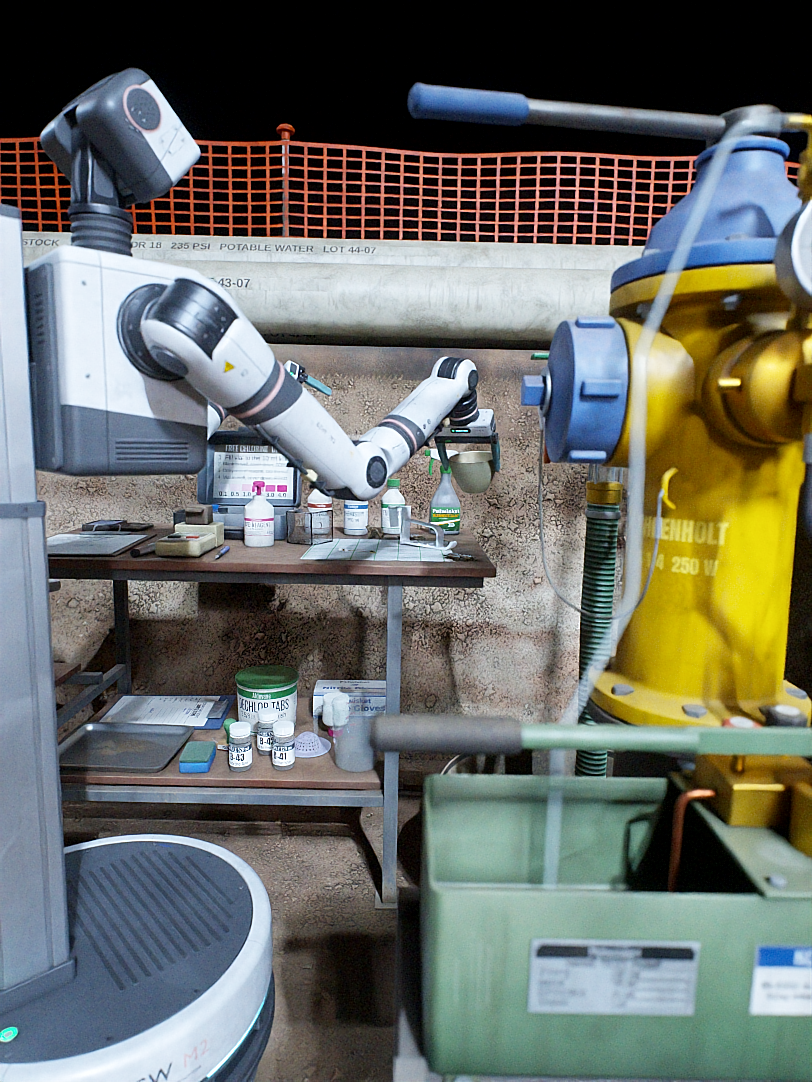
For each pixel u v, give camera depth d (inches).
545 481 97.94
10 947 35.49
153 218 148.58
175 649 95.29
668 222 32.25
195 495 100.81
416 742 22.06
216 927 41.99
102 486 99.96
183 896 44.66
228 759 62.80
